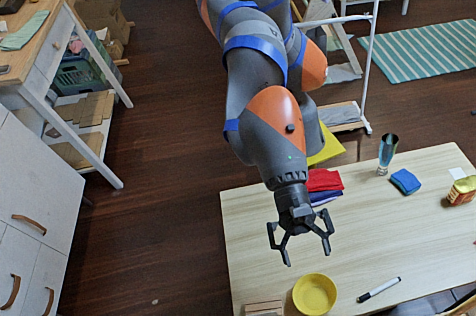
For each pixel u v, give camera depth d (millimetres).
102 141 1961
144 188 1966
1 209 1193
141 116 2395
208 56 2911
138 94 2566
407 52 2899
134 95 2558
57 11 1683
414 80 2638
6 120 1323
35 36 1478
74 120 2076
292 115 530
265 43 547
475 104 2433
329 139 1367
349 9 3471
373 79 2655
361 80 2648
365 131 2262
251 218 944
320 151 1324
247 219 942
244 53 543
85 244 1729
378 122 2320
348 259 859
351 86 2598
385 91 2550
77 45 2189
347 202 976
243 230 919
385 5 3521
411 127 2282
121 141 2229
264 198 989
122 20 3078
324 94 2536
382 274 831
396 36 3075
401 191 999
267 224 560
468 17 3317
